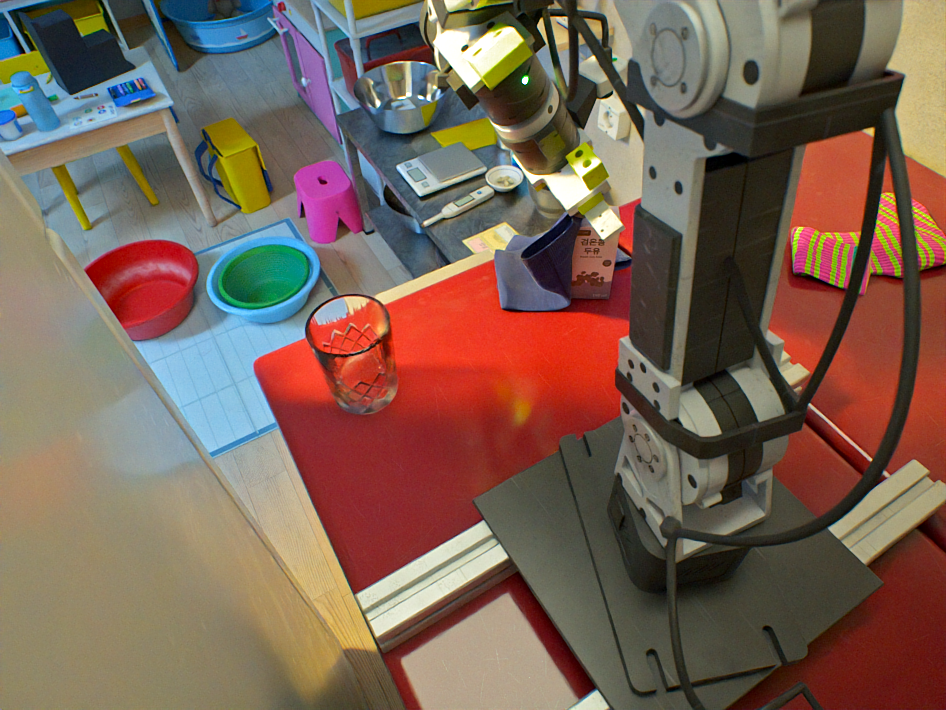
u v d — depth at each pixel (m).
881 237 0.779
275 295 2.161
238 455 1.786
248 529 0.821
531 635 0.516
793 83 0.233
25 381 0.308
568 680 0.494
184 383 1.951
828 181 0.866
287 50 2.777
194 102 3.011
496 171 1.753
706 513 0.436
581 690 0.490
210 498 0.656
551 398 0.661
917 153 0.941
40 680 0.204
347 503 0.596
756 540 0.322
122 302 2.177
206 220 2.448
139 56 2.238
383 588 0.506
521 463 0.615
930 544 0.549
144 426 0.513
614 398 0.658
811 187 0.860
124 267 2.171
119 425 0.440
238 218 2.448
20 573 0.222
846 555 0.500
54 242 0.518
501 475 0.608
